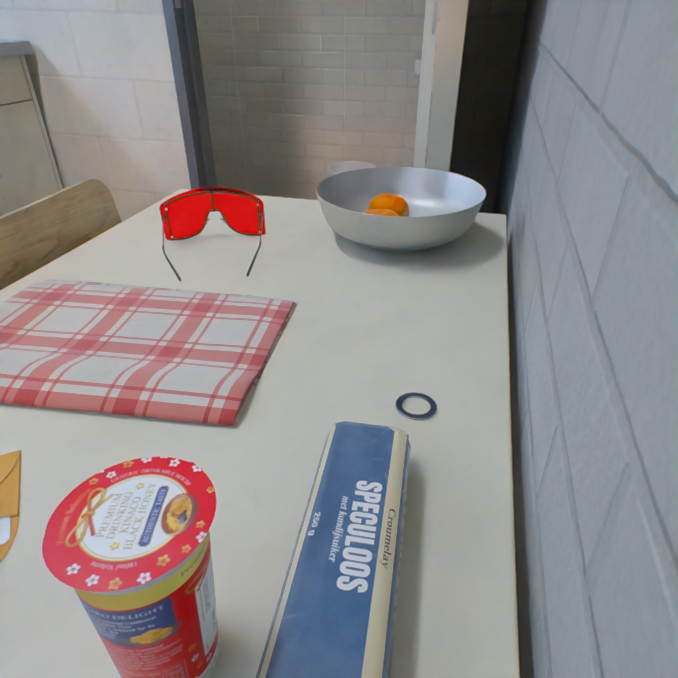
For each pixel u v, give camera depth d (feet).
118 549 0.722
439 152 3.153
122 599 0.709
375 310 2.022
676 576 0.492
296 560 0.975
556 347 1.191
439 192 2.796
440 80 2.958
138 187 7.012
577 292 1.054
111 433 1.446
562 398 1.059
